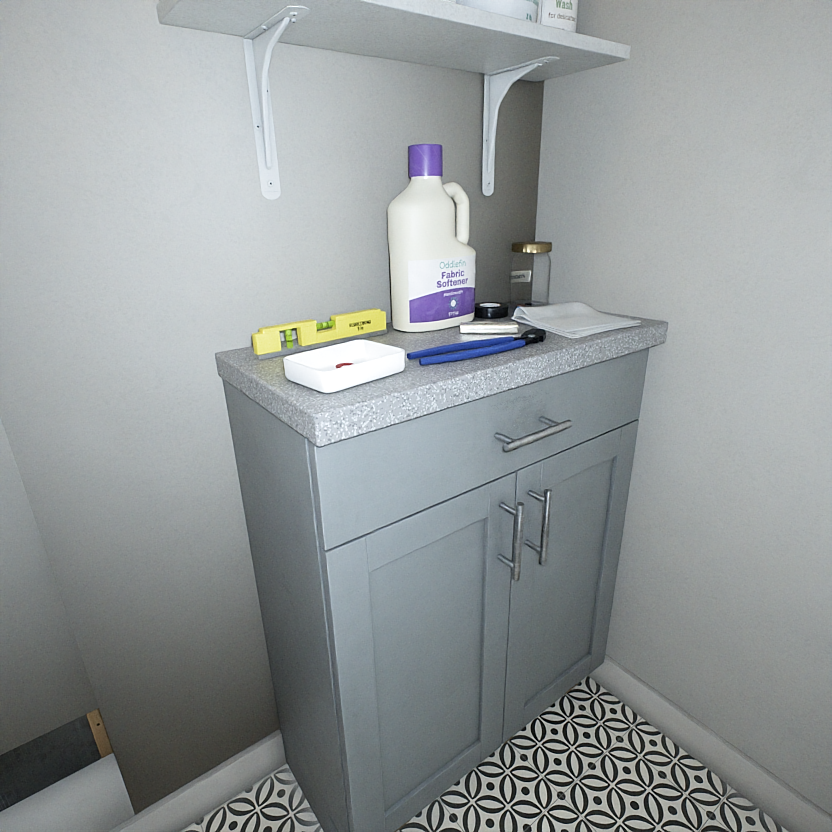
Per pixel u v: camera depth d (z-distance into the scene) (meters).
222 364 0.778
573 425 0.879
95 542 0.782
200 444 0.834
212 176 0.736
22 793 0.870
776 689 0.955
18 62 0.587
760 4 0.738
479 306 0.992
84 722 0.899
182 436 0.814
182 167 0.711
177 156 0.704
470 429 0.732
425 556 0.764
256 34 0.690
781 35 0.728
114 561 0.806
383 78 0.842
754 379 0.860
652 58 0.868
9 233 0.624
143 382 0.758
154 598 0.862
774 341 0.824
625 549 1.150
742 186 0.809
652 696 1.170
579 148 1.011
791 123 0.742
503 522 0.840
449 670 0.881
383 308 0.965
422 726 0.881
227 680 0.994
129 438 0.769
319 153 0.815
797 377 0.811
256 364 0.732
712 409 0.927
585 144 0.999
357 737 0.777
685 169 0.868
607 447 0.964
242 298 0.808
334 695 0.751
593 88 0.961
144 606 0.855
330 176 0.836
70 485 0.740
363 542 0.674
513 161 1.048
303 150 0.799
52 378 0.691
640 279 0.976
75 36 0.609
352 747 0.776
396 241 0.845
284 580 0.809
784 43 0.728
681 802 1.039
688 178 0.868
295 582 0.766
